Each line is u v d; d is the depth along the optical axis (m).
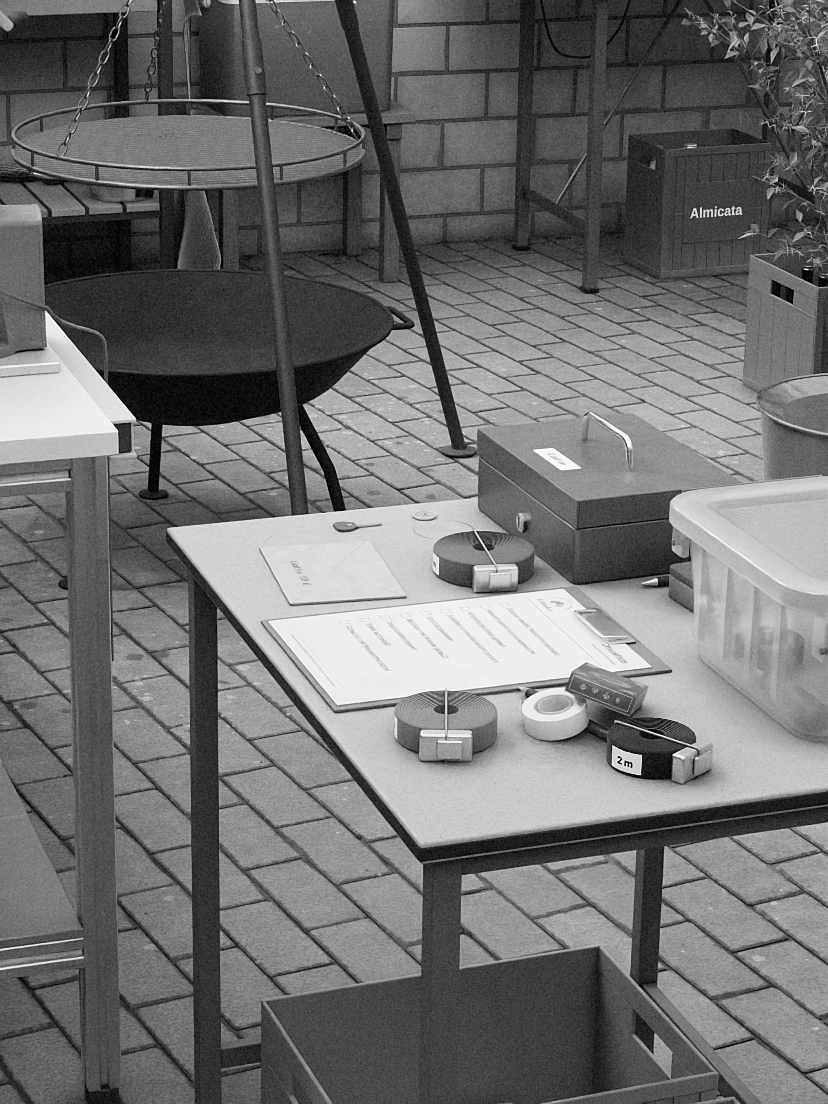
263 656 2.529
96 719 3.028
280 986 3.458
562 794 2.240
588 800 2.230
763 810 2.248
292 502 4.325
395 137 6.713
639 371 6.129
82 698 3.005
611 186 7.375
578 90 7.253
